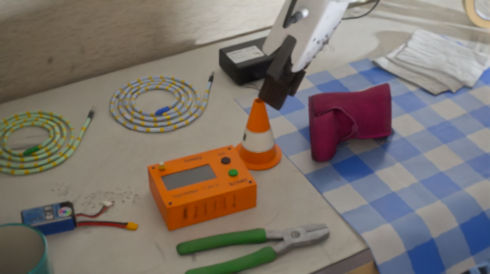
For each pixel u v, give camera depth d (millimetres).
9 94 1033
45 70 1042
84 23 1033
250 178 825
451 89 1034
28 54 1014
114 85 1048
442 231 818
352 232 808
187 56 1114
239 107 1004
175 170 836
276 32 751
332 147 873
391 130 954
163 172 833
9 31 979
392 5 1260
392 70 1074
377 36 1169
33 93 1053
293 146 933
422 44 1131
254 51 1058
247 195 822
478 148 929
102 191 862
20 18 977
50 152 913
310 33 733
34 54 1019
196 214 810
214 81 1057
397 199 848
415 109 1000
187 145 935
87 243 792
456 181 876
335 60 1107
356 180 878
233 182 819
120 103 1001
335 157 914
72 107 1003
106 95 1027
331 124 874
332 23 757
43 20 997
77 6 1012
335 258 776
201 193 804
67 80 1071
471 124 971
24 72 1027
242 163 847
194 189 810
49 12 995
